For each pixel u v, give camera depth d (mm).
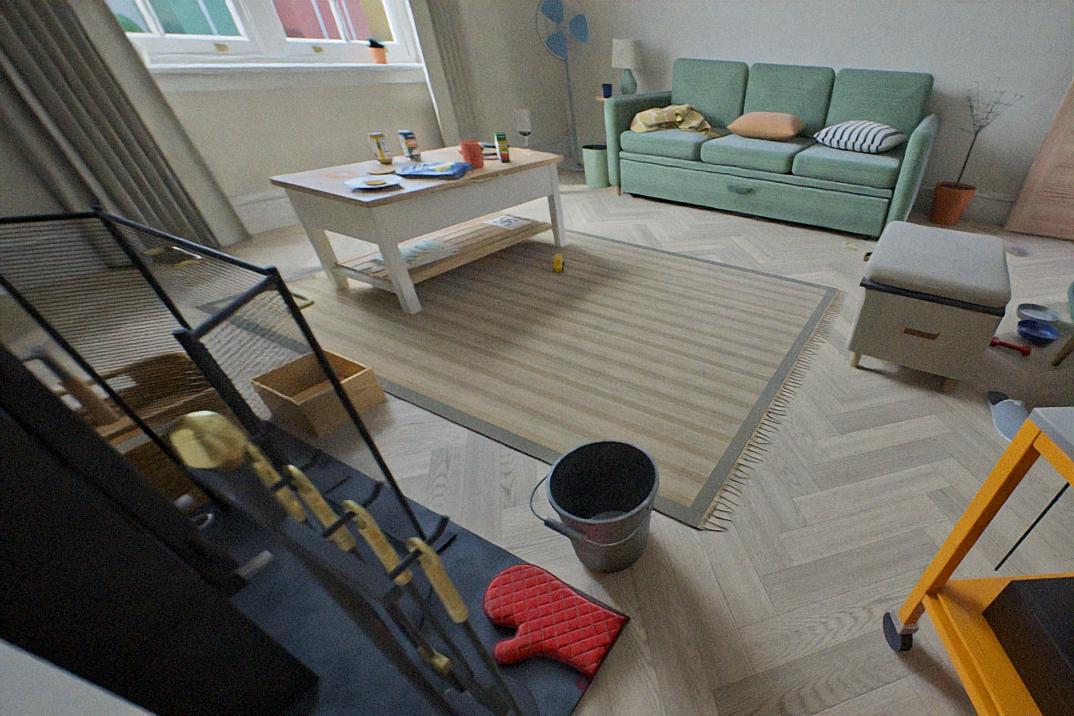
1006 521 1148
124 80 1879
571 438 1316
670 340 1775
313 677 788
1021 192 2962
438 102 3064
